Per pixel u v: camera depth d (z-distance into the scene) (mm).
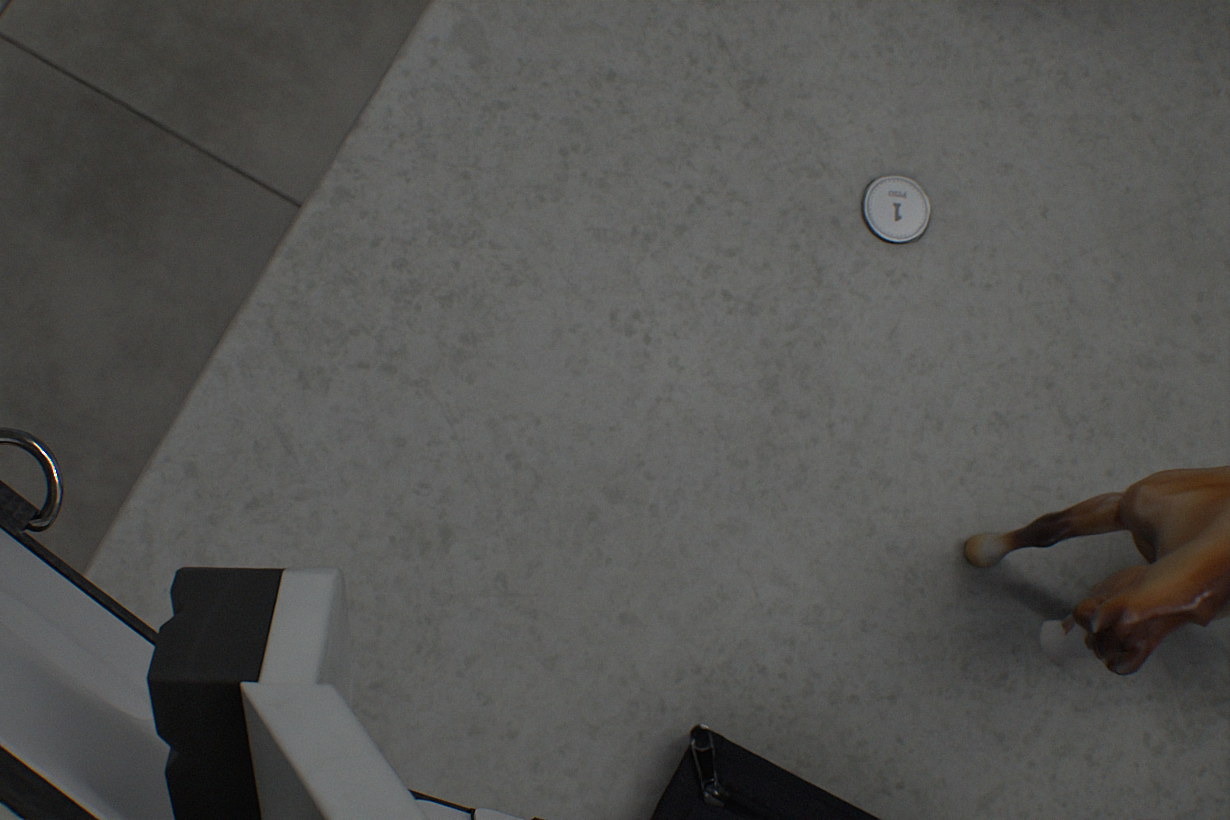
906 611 589
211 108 1515
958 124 616
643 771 568
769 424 591
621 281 590
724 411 589
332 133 1527
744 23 610
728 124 604
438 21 593
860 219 606
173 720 154
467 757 561
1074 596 598
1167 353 616
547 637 570
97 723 189
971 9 624
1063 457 605
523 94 594
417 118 588
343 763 142
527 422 579
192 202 1501
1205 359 618
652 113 600
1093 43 629
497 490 574
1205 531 463
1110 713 595
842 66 613
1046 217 617
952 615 591
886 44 617
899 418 598
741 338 593
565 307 586
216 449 563
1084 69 627
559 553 574
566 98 596
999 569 596
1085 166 622
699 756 549
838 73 612
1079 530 541
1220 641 604
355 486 568
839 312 600
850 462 593
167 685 151
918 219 607
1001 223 614
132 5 1517
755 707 577
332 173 581
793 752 577
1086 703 594
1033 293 612
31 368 1461
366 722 558
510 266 585
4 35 1497
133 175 1496
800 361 595
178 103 1511
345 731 145
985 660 591
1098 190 621
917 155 612
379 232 580
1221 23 639
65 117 1494
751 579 582
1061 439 606
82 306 1475
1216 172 630
